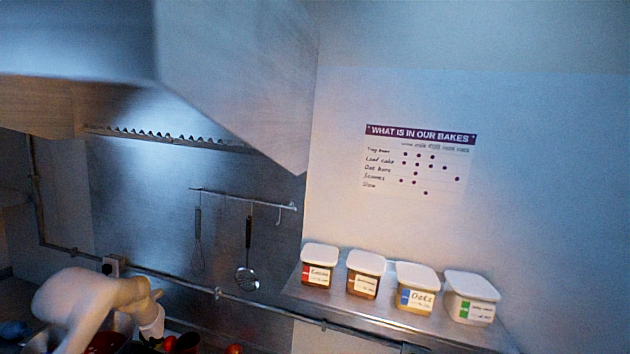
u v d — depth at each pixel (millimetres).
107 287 485
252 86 428
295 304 703
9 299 1284
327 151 849
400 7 722
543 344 778
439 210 788
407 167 786
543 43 654
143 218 1115
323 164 860
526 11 652
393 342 889
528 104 682
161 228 1098
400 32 733
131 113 985
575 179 685
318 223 903
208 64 315
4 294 1312
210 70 320
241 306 1056
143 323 842
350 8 756
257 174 928
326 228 898
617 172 660
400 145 780
